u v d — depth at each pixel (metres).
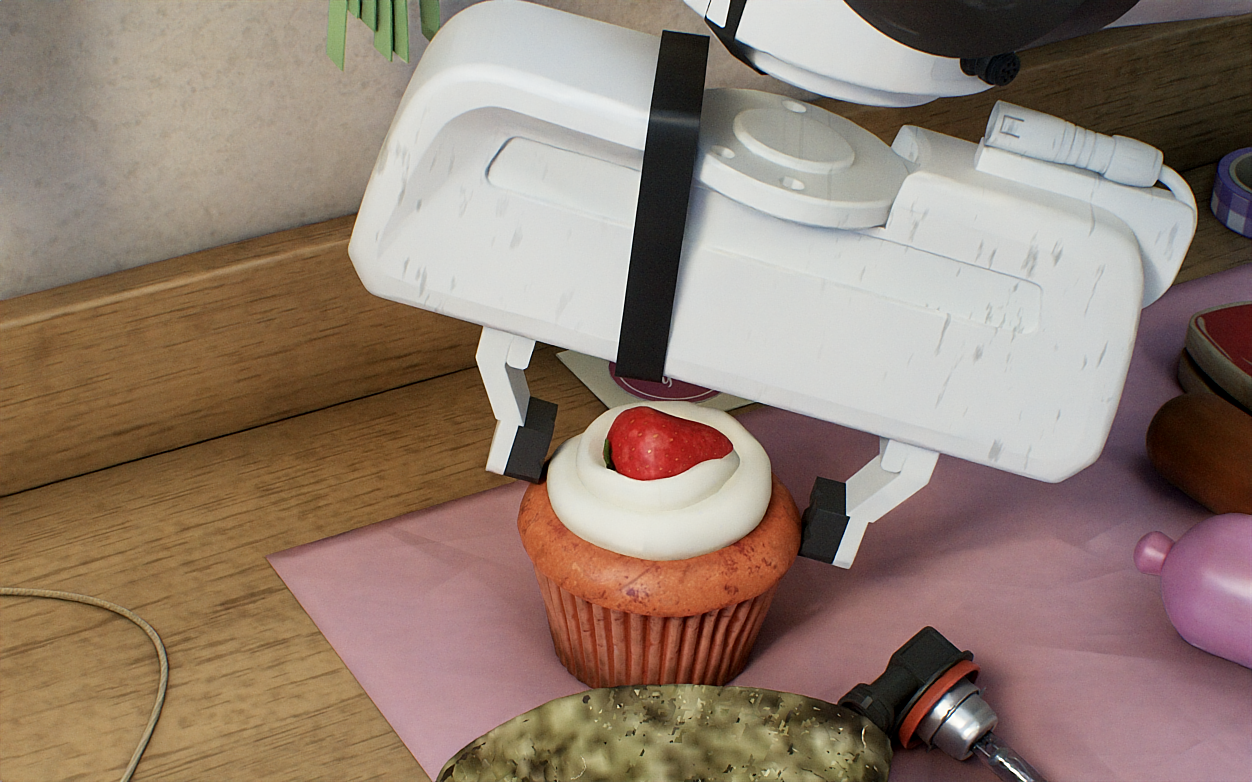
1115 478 0.849
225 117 0.803
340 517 0.818
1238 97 0.995
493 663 0.767
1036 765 0.742
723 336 0.708
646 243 0.689
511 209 0.695
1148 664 0.778
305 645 0.770
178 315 0.813
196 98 0.795
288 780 0.726
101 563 0.796
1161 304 0.930
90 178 0.792
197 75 0.791
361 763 0.733
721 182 0.678
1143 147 0.693
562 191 0.694
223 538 0.807
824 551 0.749
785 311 0.704
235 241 0.829
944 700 0.728
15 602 0.780
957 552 0.816
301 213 0.836
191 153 0.804
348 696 0.754
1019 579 0.807
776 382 0.713
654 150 0.672
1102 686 0.770
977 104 0.931
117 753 0.732
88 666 0.759
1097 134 0.694
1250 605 0.754
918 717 0.726
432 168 0.687
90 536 0.806
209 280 0.812
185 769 0.728
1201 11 0.556
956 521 0.828
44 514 0.813
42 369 0.800
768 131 0.696
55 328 0.794
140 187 0.802
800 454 0.853
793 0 0.638
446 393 0.872
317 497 0.825
